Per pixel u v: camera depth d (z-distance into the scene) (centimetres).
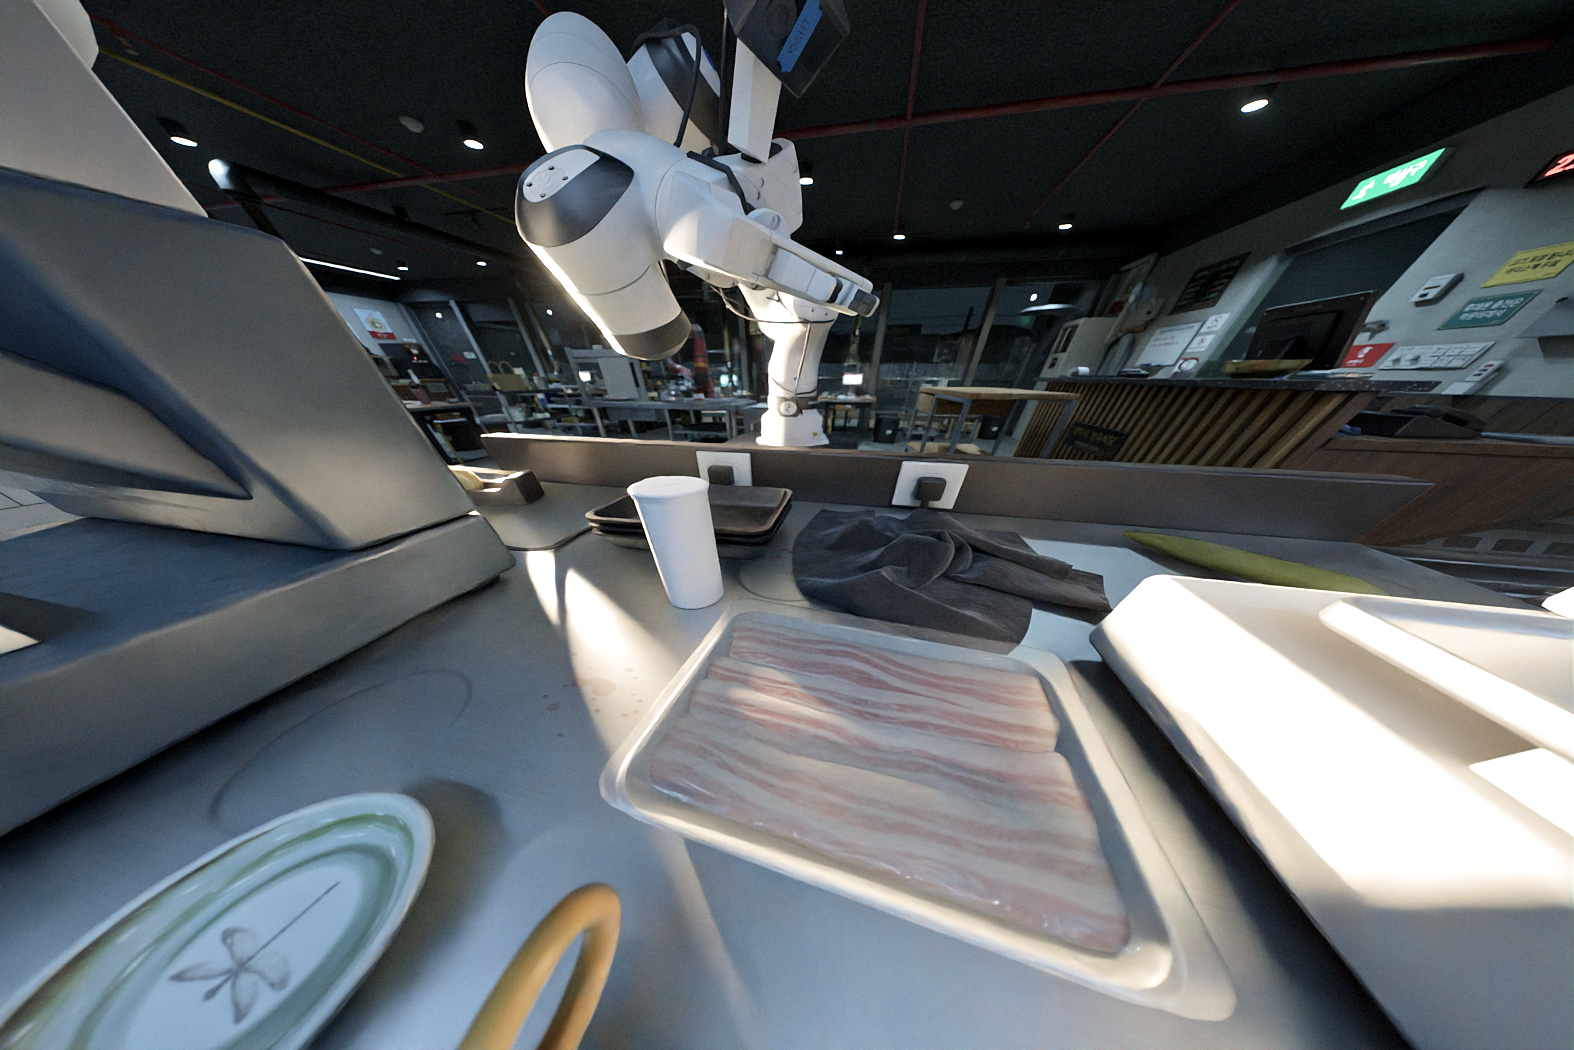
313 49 162.9
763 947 11.7
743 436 95.4
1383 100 187.8
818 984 11.0
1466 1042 8.6
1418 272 174.4
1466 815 9.1
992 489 46.3
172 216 14.6
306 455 19.1
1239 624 15.6
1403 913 9.7
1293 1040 10.2
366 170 260.4
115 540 23.4
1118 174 258.1
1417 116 184.3
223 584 18.6
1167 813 15.4
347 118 207.1
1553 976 7.7
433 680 21.8
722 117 28.4
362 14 146.8
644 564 35.3
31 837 14.3
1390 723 11.2
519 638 25.3
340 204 275.8
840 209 315.8
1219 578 33.6
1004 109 186.3
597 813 15.3
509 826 14.8
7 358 13.2
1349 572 34.8
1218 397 114.9
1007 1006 10.7
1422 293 170.0
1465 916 8.9
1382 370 181.1
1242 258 264.6
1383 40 154.6
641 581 32.4
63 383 14.2
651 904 12.7
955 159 241.7
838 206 310.2
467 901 12.7
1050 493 45.0
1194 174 257.3
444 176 255.0
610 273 30.2
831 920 12.3
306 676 22.0
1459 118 169.7
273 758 17.3
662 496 21.0
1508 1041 8.1
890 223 344.0
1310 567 29.3
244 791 16.0
